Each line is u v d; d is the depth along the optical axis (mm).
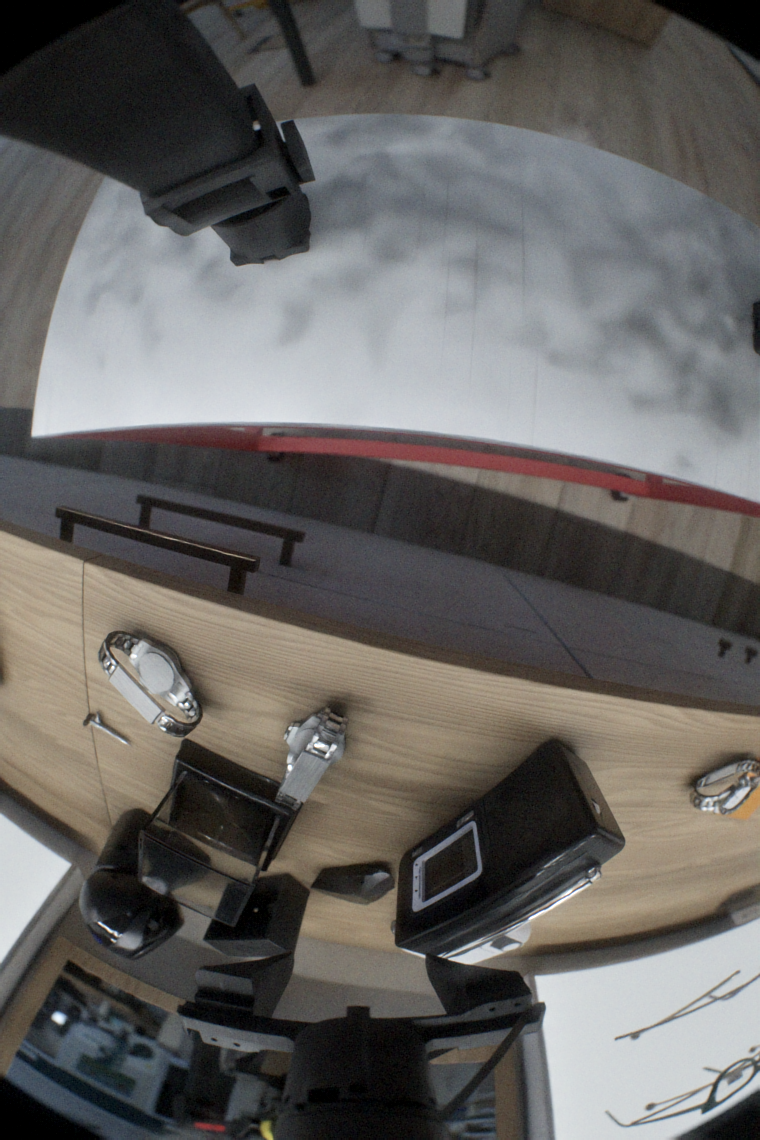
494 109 665
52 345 243
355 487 989
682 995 214
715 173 612
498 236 216
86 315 237
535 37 444
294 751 282
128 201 208
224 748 298
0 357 921
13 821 301
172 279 231
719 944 283
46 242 807
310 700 283
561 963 352
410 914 235
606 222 203
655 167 666
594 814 194
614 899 333
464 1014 108
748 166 540
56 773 332
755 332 210
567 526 981
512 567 1011
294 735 279
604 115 611
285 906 294
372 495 991
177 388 252
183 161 83
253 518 763
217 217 140
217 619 273
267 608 287
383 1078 59
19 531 283
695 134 549
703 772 287
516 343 235
